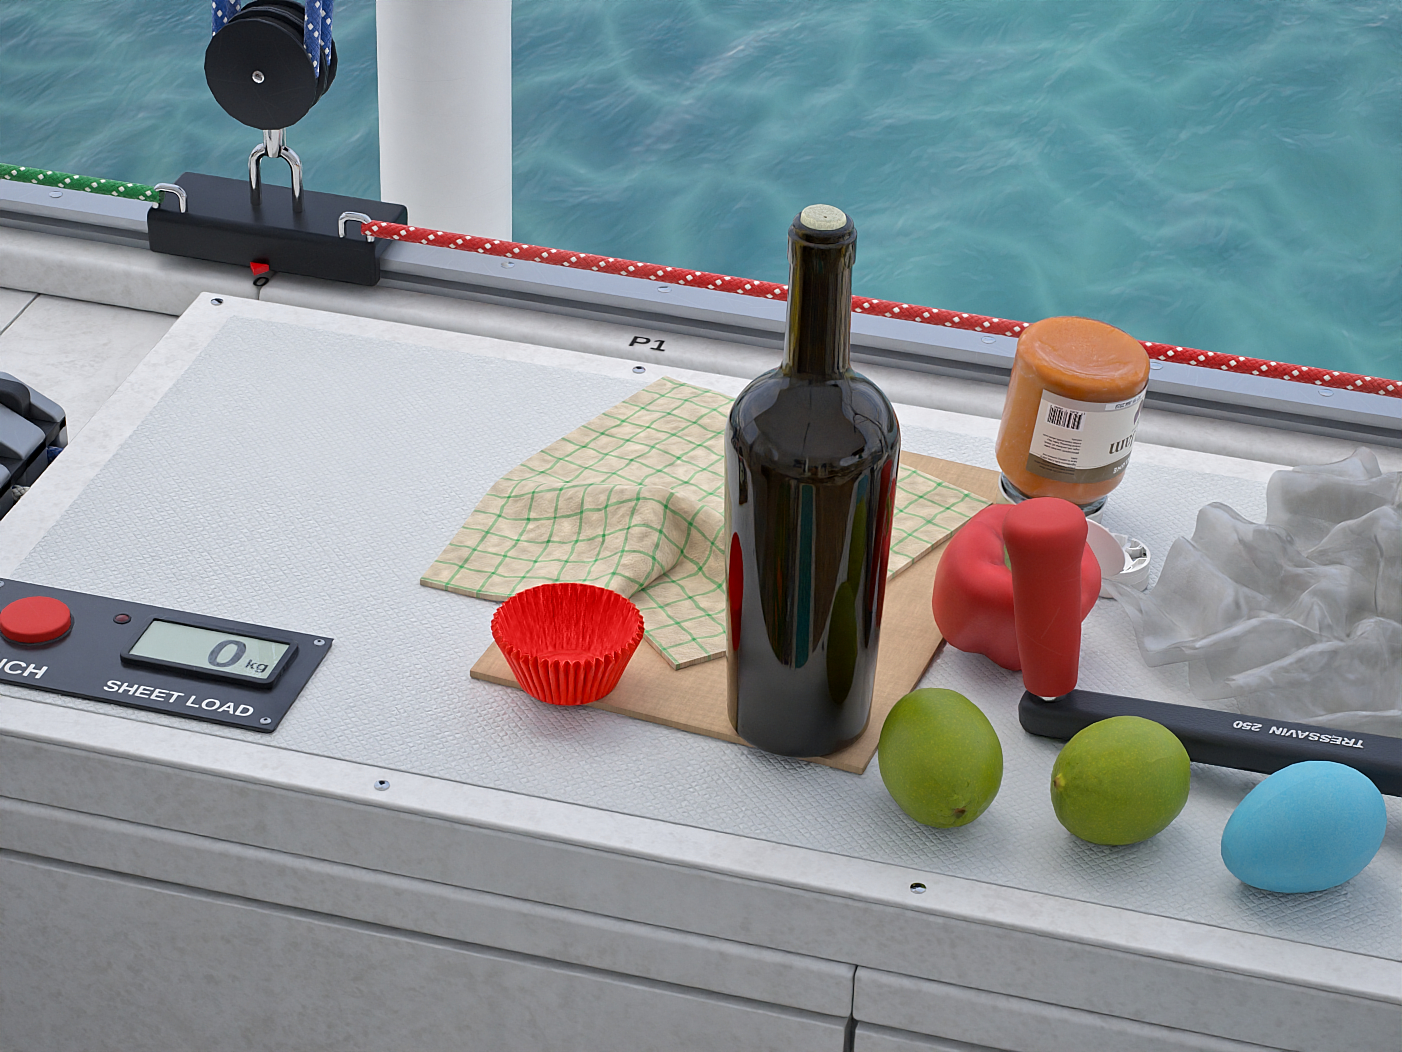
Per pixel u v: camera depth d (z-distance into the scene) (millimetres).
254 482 1897
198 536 1849
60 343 2118
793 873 1614
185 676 1730
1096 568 1742
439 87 2270
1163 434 2001
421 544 1848
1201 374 2016
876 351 2058
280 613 1787
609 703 1718
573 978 1671
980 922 1591
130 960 1746
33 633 1749
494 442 1941
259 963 1723
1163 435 2001
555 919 1655
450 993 1698
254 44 2057
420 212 2321
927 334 2048
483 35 2262
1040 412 1819
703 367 2061
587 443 1935
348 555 1836
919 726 1616
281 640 1753
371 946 1696
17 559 1827
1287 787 1585
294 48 2051
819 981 1630
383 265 2115
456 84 2270
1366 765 1634
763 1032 1655
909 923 1602
